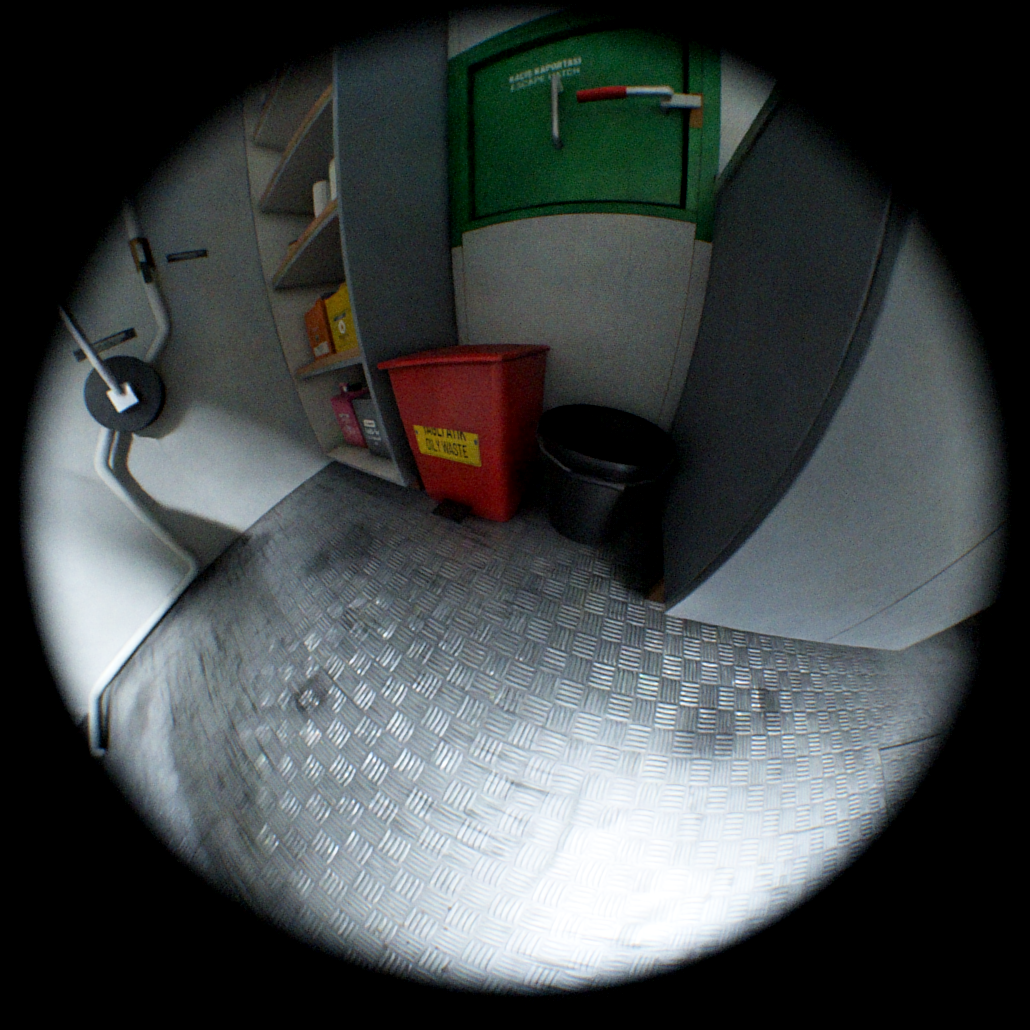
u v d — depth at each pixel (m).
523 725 0.240
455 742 0.214
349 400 0.630
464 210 0.315
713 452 0.271
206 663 0.165
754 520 0.157
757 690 0.199
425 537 0.528
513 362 0.330
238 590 0.332
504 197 0.282
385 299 0.335
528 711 0.257
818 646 0.199
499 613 0.390
